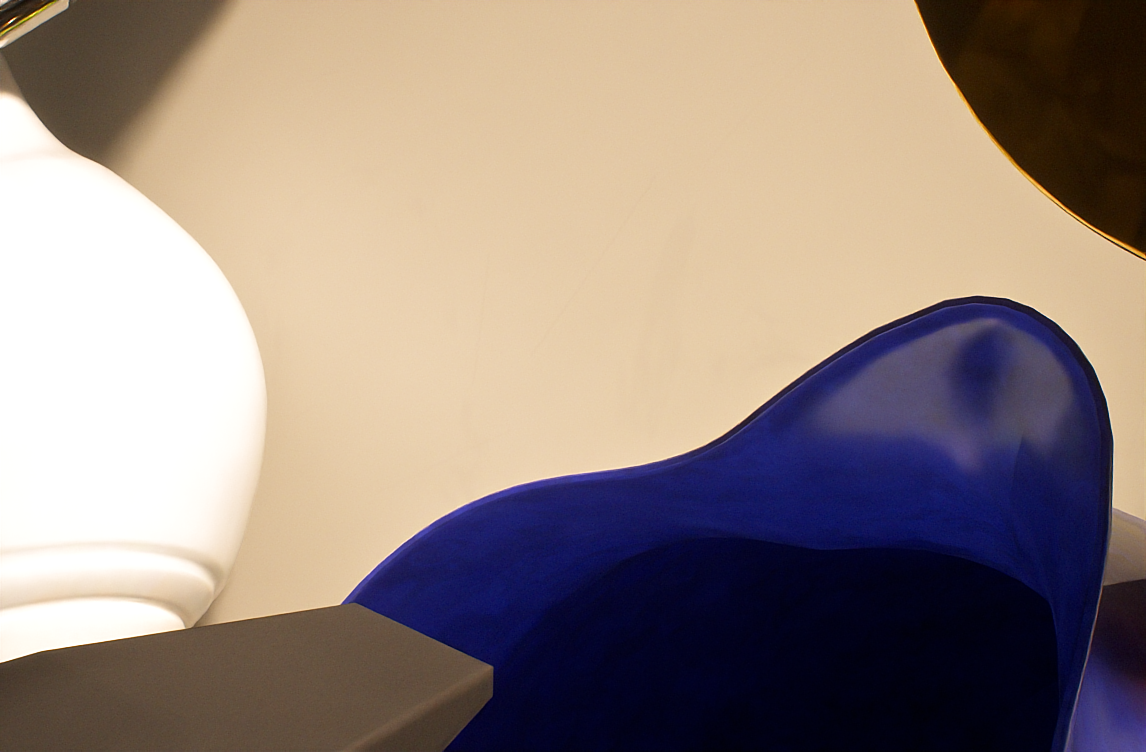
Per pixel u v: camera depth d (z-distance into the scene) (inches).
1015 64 6.72
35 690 4.53
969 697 12.62
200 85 16.77
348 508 15.68
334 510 15.75
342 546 15.68
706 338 14.15
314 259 16.02
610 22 14.73
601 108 14.72
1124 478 12.56
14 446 13.52
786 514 8.56
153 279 14.39
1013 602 12.16
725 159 14.16
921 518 8.46
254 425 15.03
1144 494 12.49
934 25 6.88
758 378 13.92
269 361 16.19
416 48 15.63
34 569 13.56
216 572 14.80
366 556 15.56
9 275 13.87
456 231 15.32
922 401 7.93
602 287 14.62
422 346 15.41
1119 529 9.69
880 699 12.52
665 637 11.44
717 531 9.08
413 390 15.43
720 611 11.56
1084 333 12.75
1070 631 7.56
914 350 7.82
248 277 16.36
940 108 13.35
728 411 14.02
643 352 14.40
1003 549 8.40
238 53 16.57
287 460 16.02
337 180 15.95
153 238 14.69
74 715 4.44
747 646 11.88
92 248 14.24
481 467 15.06
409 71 15.65
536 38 15.06
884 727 12.61
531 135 15.02
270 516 16.07
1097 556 7.29
